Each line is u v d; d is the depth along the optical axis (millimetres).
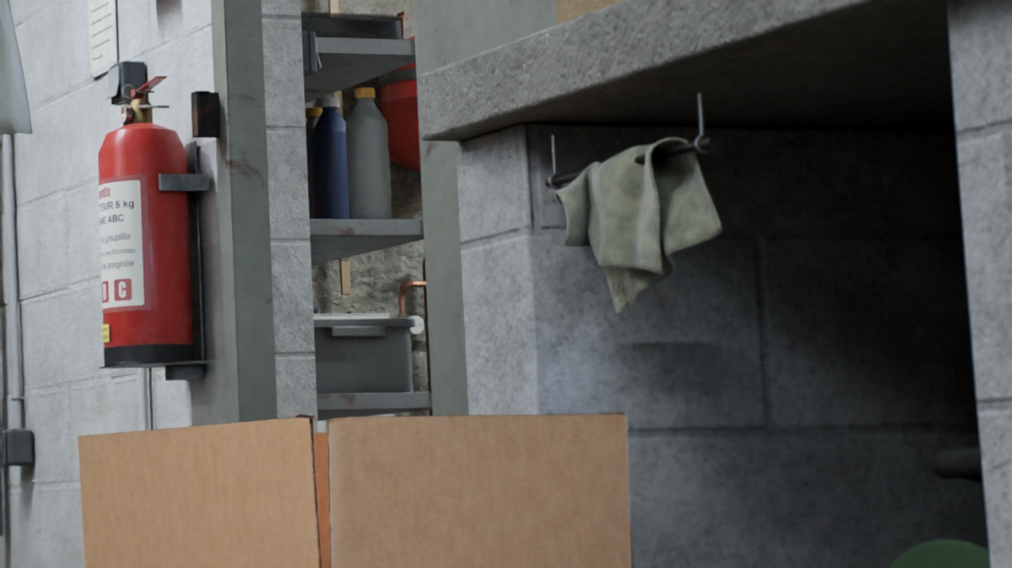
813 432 2814
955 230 2909
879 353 2855
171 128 5138
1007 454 2040
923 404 2866
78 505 5610
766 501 2784
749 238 2819
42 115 5869
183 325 4897
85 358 5586
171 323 4878
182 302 4902
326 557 2621
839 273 2851
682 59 2390
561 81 2585
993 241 2057
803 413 2813
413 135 6344
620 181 2551
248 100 4875
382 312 6518
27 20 5977
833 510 2810
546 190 2742
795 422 2809
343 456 2177
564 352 2725
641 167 2545
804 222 2845
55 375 5765
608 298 2751
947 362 2883
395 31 5259
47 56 5839
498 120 2728
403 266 6556
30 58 5952
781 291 2824
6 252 6085
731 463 2776
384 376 5154
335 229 5097
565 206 2586
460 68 2781
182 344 4887
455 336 3802
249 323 4818
